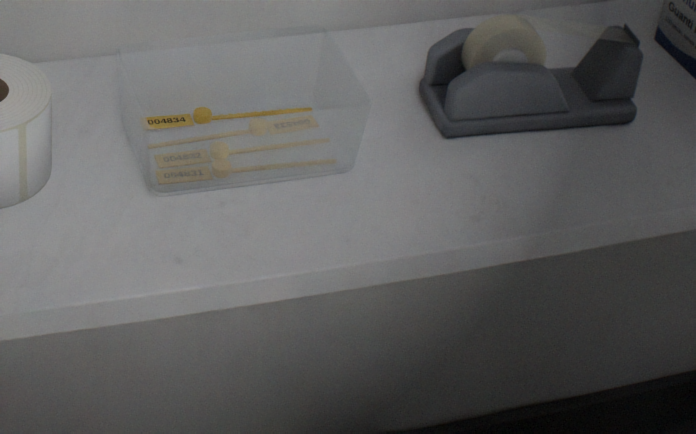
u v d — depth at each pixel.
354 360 1.274
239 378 1.251
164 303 0.815
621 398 1.379
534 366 1.343
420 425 1.349
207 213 0.874
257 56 1.033
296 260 0.836
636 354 1.374
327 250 0.845
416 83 1.005
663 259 1.305
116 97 0.984
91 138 0.941
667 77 1.016
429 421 1.349
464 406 1.350
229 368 1.240
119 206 0.879
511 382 1.347
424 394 1.324
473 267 0.860
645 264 1.302
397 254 0.842
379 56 1.036
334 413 1.308
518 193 0.894
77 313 0.804
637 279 1.311
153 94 0.988
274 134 0.948
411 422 1.343
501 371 1.334
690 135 0.951
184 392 1.244
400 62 1.029
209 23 1.040
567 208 0.881
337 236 0.856
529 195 0.893
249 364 1.244
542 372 1.351
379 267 0.840
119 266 0.830
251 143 0.939
